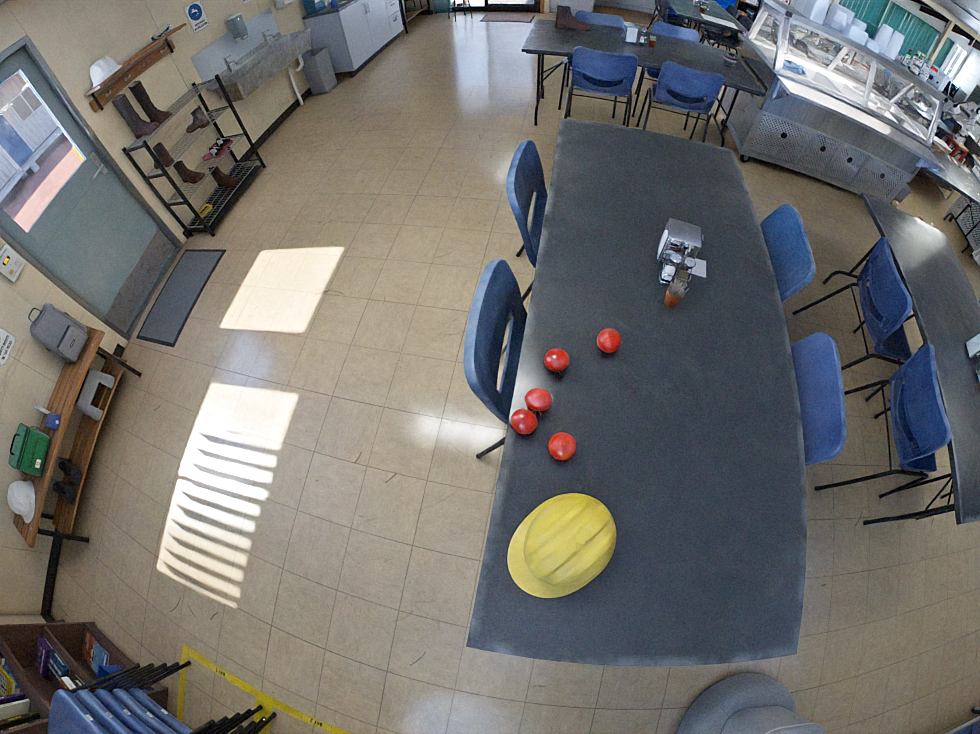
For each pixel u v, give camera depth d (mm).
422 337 1957
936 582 1097
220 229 2478
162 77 1691
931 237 1368
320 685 1158
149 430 1707
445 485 1608
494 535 851
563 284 1184
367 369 1878
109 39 1116
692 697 1105
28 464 999
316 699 1121
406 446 1692
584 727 1084
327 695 1137
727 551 798
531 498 891
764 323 1104
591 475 913
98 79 1113
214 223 2463
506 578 802
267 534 1481
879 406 1665
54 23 707
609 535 740
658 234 1284
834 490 1479
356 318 2025
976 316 1106
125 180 1713
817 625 1170
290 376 1868
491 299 1127
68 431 1479
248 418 1756
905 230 1372
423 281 2127
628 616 745
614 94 2337
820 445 892
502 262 1145
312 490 1590
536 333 1104
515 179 1332
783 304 2012
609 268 1211
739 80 2051
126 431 1697
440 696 1169
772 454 906
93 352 1477
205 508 1518
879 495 1418
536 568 727
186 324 2059
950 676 767
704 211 1347
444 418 1753
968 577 1036
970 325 1080
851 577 1250
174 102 1901
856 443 1580
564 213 1334
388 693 1165
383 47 4043
